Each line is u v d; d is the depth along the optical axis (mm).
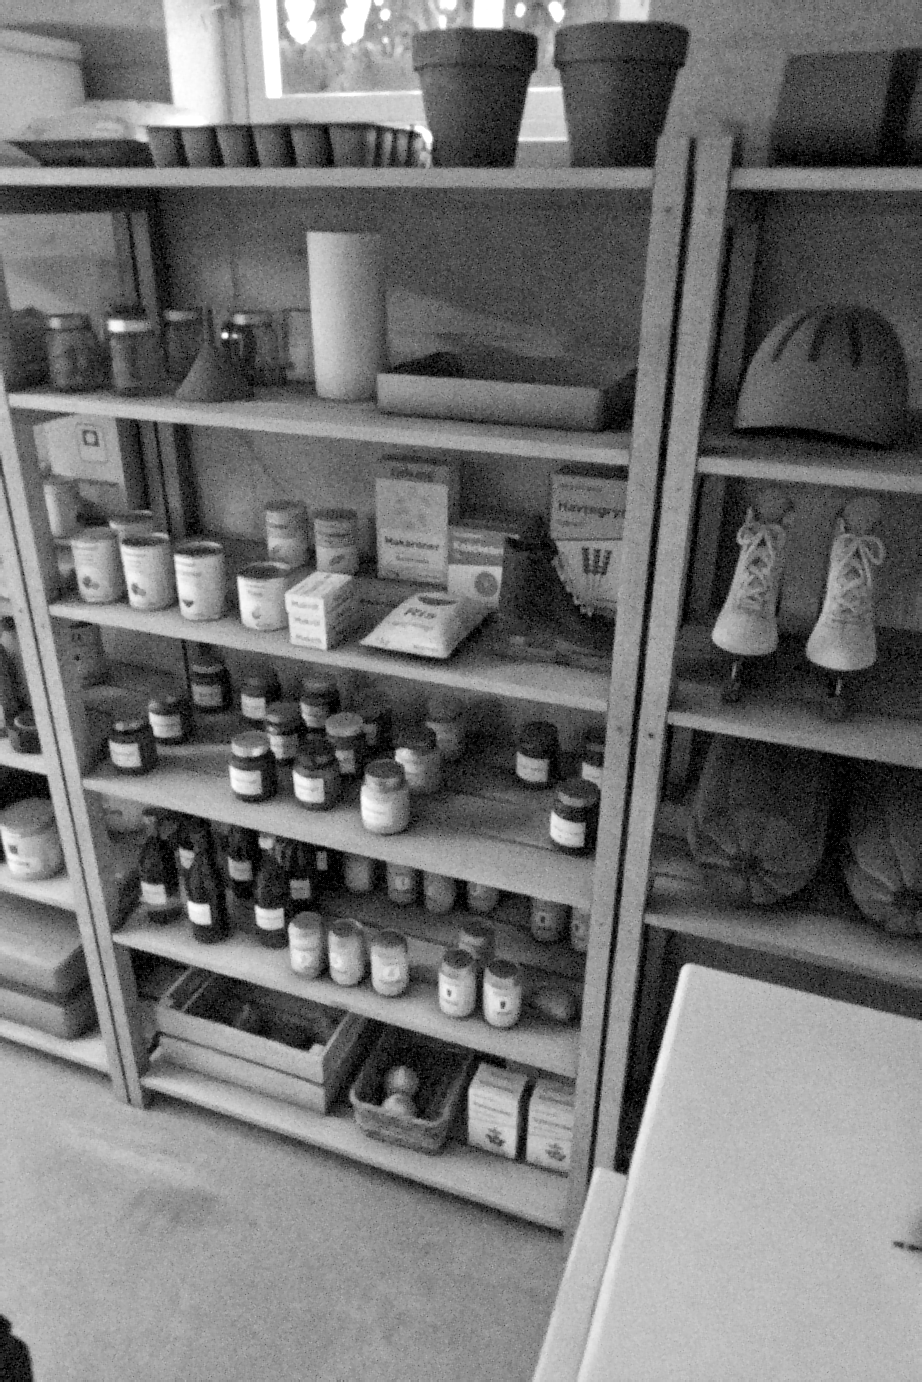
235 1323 1774
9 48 1493
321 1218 1958
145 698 2063
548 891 1519
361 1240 1917
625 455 1195
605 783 1398
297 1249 1900
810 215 1400
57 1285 1833
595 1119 1729
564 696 1365
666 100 1131
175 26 1629
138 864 2084
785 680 1406
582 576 1639
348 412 1382
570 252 1534
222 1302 1808
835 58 1033
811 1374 905
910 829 1360
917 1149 1121
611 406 1305
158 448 1909
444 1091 2105
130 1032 2080
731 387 1487
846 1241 1021
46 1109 2185
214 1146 2104
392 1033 2276
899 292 1400
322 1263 1875
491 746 1915
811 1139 1131
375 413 1377
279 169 1199
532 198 1521
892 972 1365
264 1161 2072
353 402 1449
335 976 1823
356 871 2039
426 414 1346
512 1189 1908
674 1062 1230
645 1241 1019
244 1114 2058
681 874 1557
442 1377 1696
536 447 1230
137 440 1929
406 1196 2003
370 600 1672
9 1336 1312
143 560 1583
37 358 1674
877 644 1523
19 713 1896
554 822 1592
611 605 1644
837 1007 1317
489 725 1958
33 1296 1815
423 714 2004
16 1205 1977
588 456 1211
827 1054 1244
